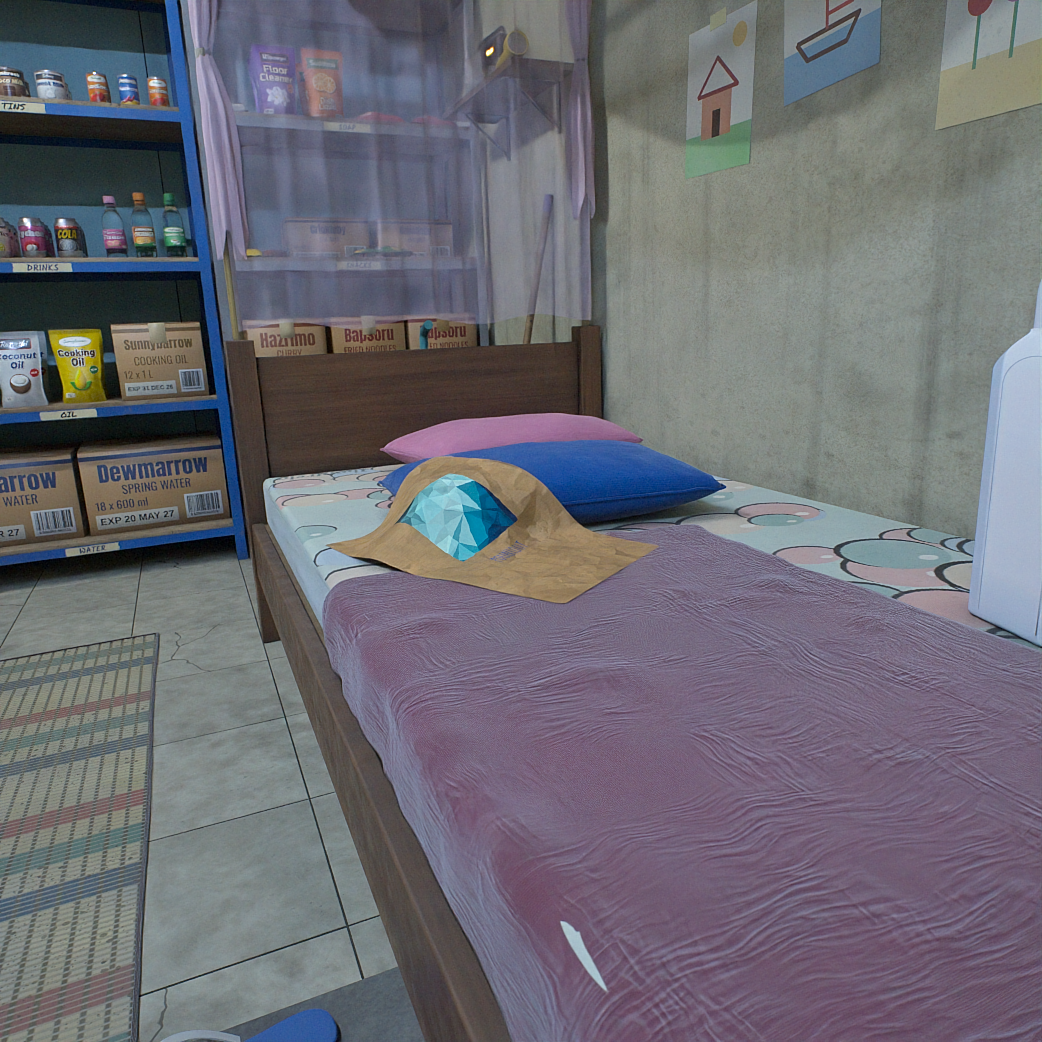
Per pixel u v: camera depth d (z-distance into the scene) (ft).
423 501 3.686
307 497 5.083
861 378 4.310
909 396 4.041
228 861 3.575
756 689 2.201
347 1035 2.664
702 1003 1.197
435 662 2.463
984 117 3.488
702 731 1.989
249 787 4.158
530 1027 1.396
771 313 4.889
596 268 6.791
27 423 8.534
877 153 4.028
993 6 3.388
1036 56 3.254
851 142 4.167
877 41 3.937
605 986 1.247
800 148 4.498
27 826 3.897
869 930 1.326
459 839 1.672
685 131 5.432
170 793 4.133
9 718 5.020
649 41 5.676
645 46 5.728
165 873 3.512
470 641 2.620
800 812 1.649
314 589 3.698
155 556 8.713
